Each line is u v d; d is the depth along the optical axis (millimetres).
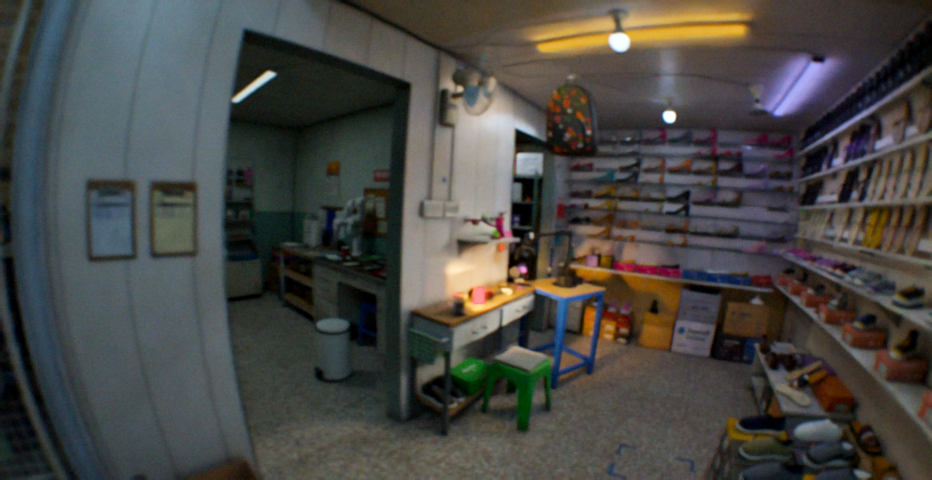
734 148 2806
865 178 1121
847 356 1153
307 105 3389
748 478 804
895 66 683
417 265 1949
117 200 736
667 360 2774
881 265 960
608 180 3666
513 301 2328
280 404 1879
